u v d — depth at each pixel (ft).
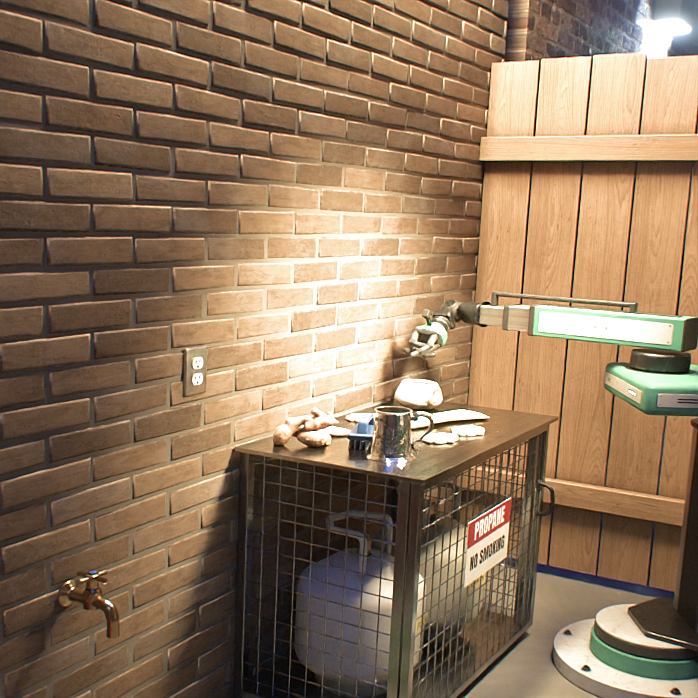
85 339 5.758
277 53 7.013
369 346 8.752
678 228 9.460
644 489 9.960
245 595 7.396
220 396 6.975
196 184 6.443
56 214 5.447
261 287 7.230
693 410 7.314
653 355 7.775
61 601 5.834
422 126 9.081
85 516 5.968
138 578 6.458
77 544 5.925
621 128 9.611
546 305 8.550
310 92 7.431
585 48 12.788
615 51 13.904
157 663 6.750
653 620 8.360
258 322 7.243
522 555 8.896
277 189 7.222
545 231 10.127
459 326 10.414
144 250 6.094
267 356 7.395
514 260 10.333
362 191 8.305
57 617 5.876
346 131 7.952
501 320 8.733
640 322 7.883
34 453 5.545
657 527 9.949
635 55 9.455
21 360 5.367
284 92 7.141
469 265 10.418
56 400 5.642
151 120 5.994
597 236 9.867
